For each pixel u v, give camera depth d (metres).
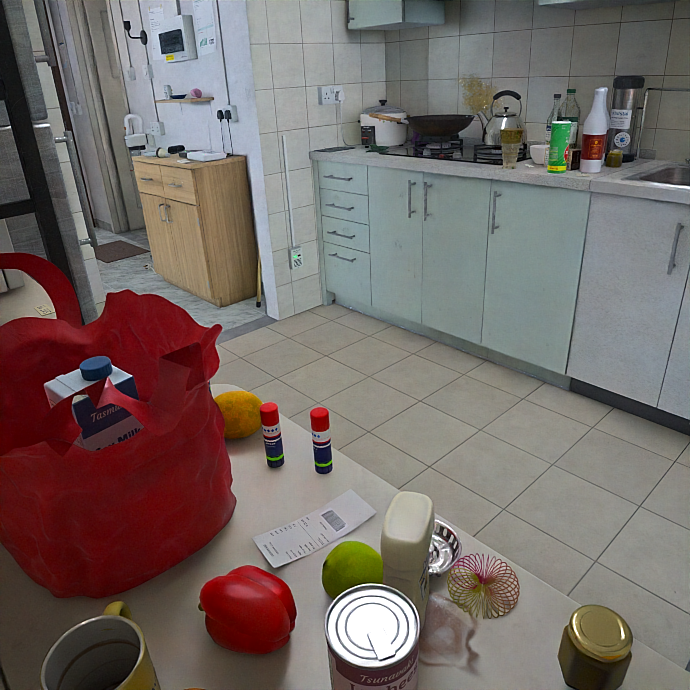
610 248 1.887
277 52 2.579
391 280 2.766
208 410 0.601
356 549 0.548
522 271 2.182
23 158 0.772
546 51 2.368
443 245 2.440
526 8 2.365
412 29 2.839
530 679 0.483
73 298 0.782
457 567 0.603
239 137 3.099
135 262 4.271
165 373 0.492
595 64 2.237
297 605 0.569
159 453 0.554
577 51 2.272
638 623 1.305
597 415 2.108
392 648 0.406
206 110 3.262
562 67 2.342
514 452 1.936
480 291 2.373
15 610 0.574
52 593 0.562
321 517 0.684
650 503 1.668
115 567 0.555
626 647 0.441
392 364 2.570
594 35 2.199
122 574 0.564
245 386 2.453
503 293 2.286
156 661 0.517
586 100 2.315
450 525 0.660
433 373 2.471
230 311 3.255
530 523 1.629
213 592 0.503
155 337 0.734
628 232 1.822
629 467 1.825
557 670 0.489
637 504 1.670
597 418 2.090
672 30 1.987
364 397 2.320
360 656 0.403
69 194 2.153
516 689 0.476
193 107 3.362
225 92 3.033
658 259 1.777
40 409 0.763
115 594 0.590
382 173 2.566
